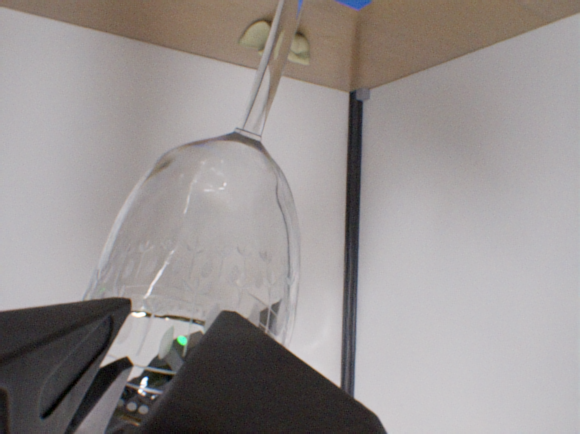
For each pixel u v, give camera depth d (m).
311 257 0.722
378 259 0.712
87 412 0.088
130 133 0.558
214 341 0.070
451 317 0.583
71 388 0.070
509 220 0.515
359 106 0.755
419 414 0.626
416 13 0.468
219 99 0.627
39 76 0.501
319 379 0.058
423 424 0.619
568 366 0.453
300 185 0.708
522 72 0.506
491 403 0.528
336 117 0.748
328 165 0.740
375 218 0.721
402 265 0.664
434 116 0.619
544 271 0.478
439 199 0.606
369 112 0.742
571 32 0.460
